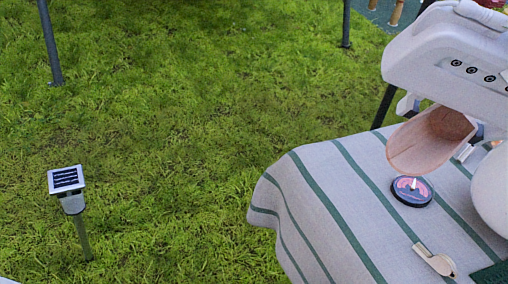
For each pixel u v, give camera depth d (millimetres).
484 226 621
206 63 2327
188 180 1633
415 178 670
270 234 1476
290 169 695
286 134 1919
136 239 1420
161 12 2744
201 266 1364
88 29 2432
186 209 1534
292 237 724
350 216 603
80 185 1057
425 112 393
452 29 318
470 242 596
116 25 2538
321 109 2080
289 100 2108
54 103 1914
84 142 1755
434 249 580
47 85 2017
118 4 2772
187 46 2408
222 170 1703
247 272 1363
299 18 2859
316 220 634
